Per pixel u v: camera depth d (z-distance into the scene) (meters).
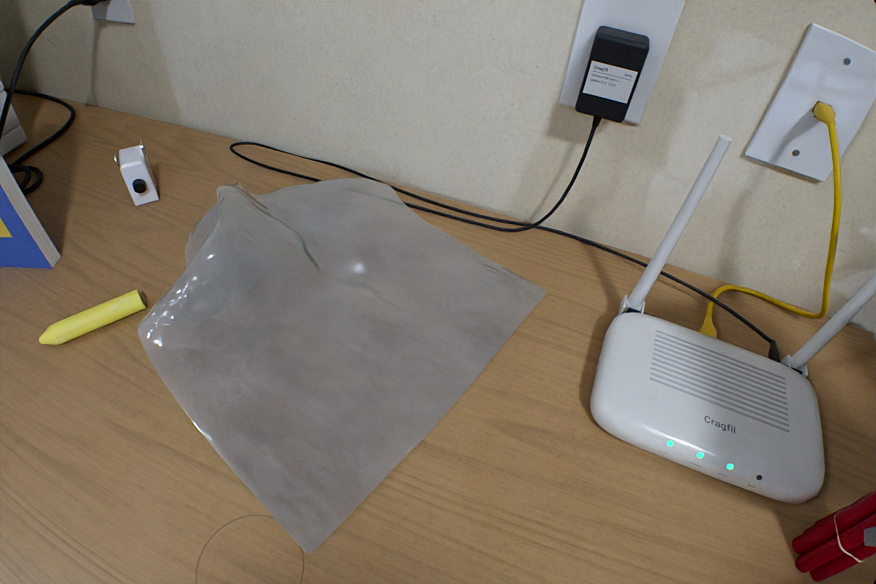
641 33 0.339
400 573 0.259
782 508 0.294
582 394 0.352
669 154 0.402
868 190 0.346
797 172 0.360
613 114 0.362
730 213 0.416
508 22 0.378
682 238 0.453
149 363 0.343
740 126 0.361
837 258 0.398
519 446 0.319
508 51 0.395
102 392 0.323
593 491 0.300
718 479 0.308
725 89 0.347
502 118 0.440
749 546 0.276
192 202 0.482
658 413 0.310
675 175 0.413
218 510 0.275
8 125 0.515
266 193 0.500
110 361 0.341
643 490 0.302
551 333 0.391
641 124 0.394
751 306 0.430
